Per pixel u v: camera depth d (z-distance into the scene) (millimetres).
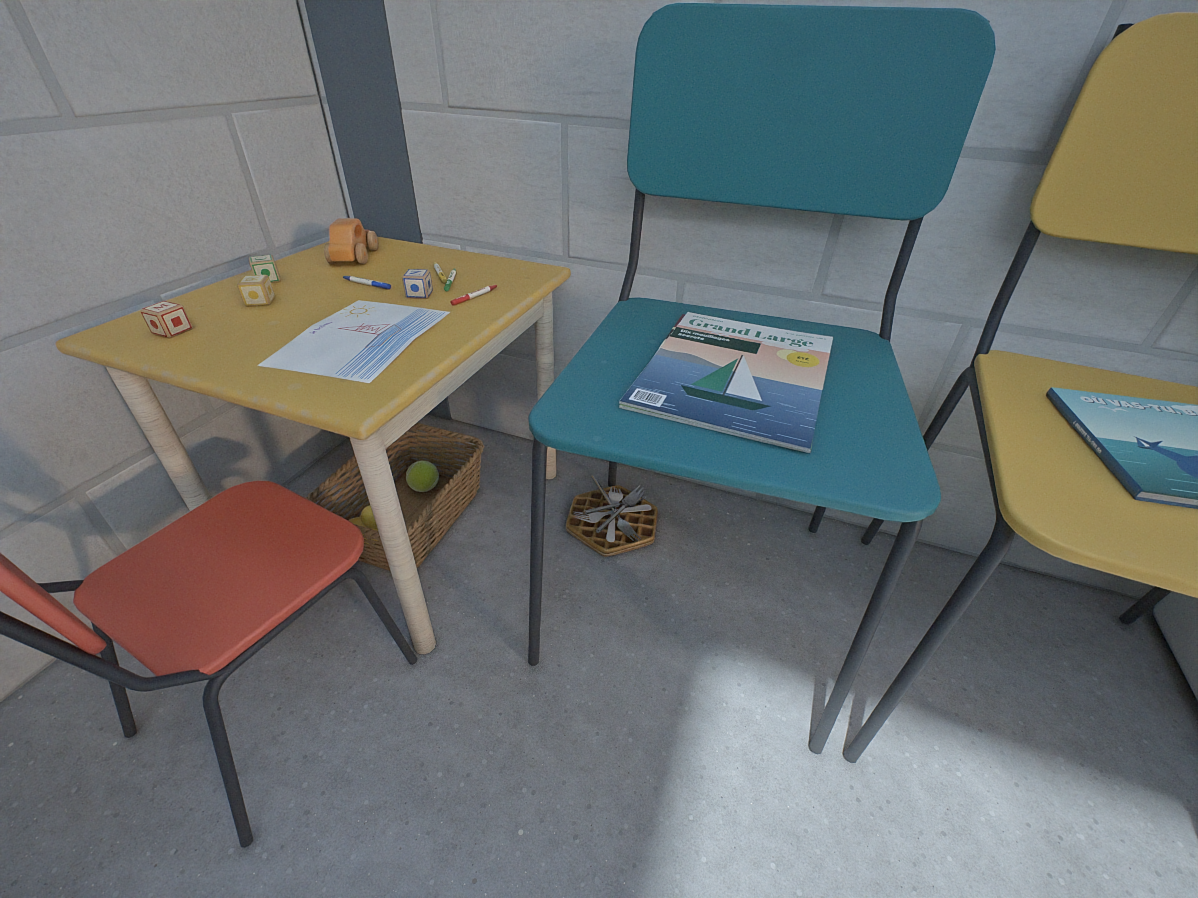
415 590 766
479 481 1140
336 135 1037
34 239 686
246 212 934
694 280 949
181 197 833
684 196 772
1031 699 821
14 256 673
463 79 899
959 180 738
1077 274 748
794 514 1129
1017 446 565
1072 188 641
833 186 713
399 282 868
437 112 948
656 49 698
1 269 665
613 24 781
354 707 781
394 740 747
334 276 880
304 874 626
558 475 1208
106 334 695
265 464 1096
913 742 765
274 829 660
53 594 801
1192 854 666
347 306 783
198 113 829
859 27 631
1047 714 803
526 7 809
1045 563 1003
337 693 797
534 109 885
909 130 663
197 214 861
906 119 659
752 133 712
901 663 862
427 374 638
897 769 735
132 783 695
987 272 785
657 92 721
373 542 916
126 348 666
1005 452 556
